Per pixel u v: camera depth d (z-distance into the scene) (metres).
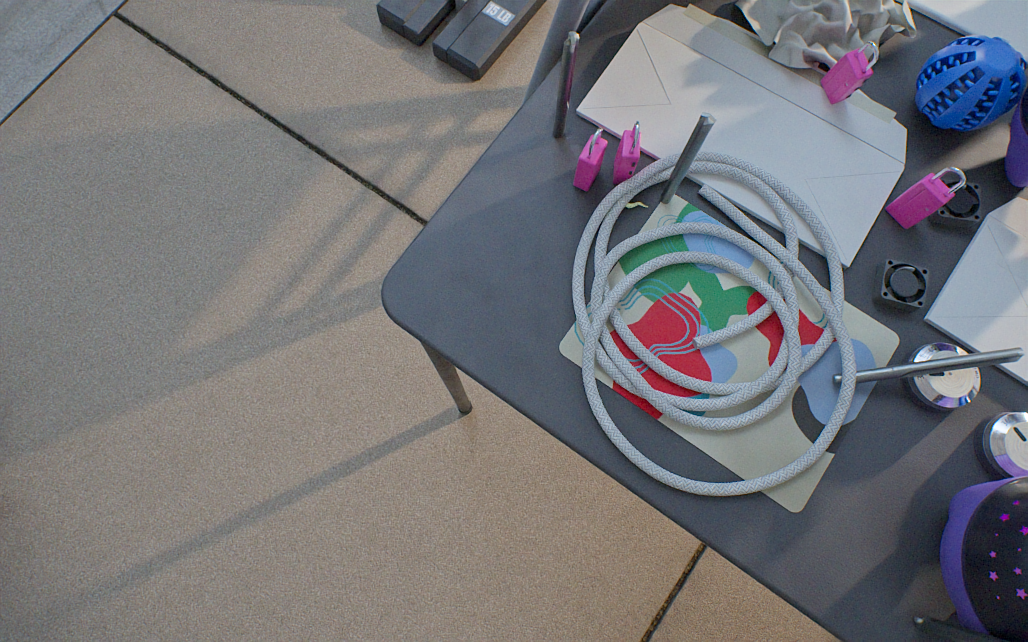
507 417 1.185
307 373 1.209
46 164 1.326
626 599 1.104
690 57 0.548
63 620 1.106
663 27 0.562
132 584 1.119
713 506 0.462
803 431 0.473
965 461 0.467
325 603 1.108
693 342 0.488
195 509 1.150
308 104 1.353
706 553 1.121
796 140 0.528
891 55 0.553
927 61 0.511
